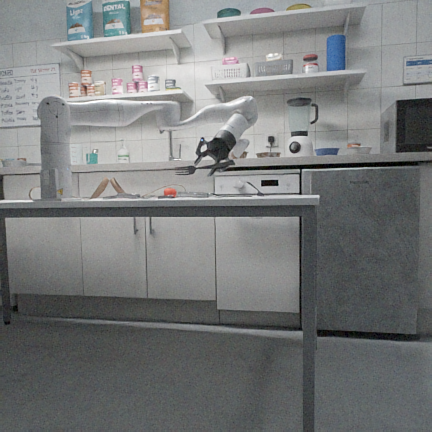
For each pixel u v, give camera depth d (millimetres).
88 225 2244
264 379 1538
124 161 2643
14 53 2896
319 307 1954
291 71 2292
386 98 2401
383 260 1872
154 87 2483
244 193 2029
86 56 2760
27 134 2929
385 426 1215
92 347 1901
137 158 2767
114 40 2484
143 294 2209
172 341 1956
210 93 2623
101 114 1341
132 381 1545
